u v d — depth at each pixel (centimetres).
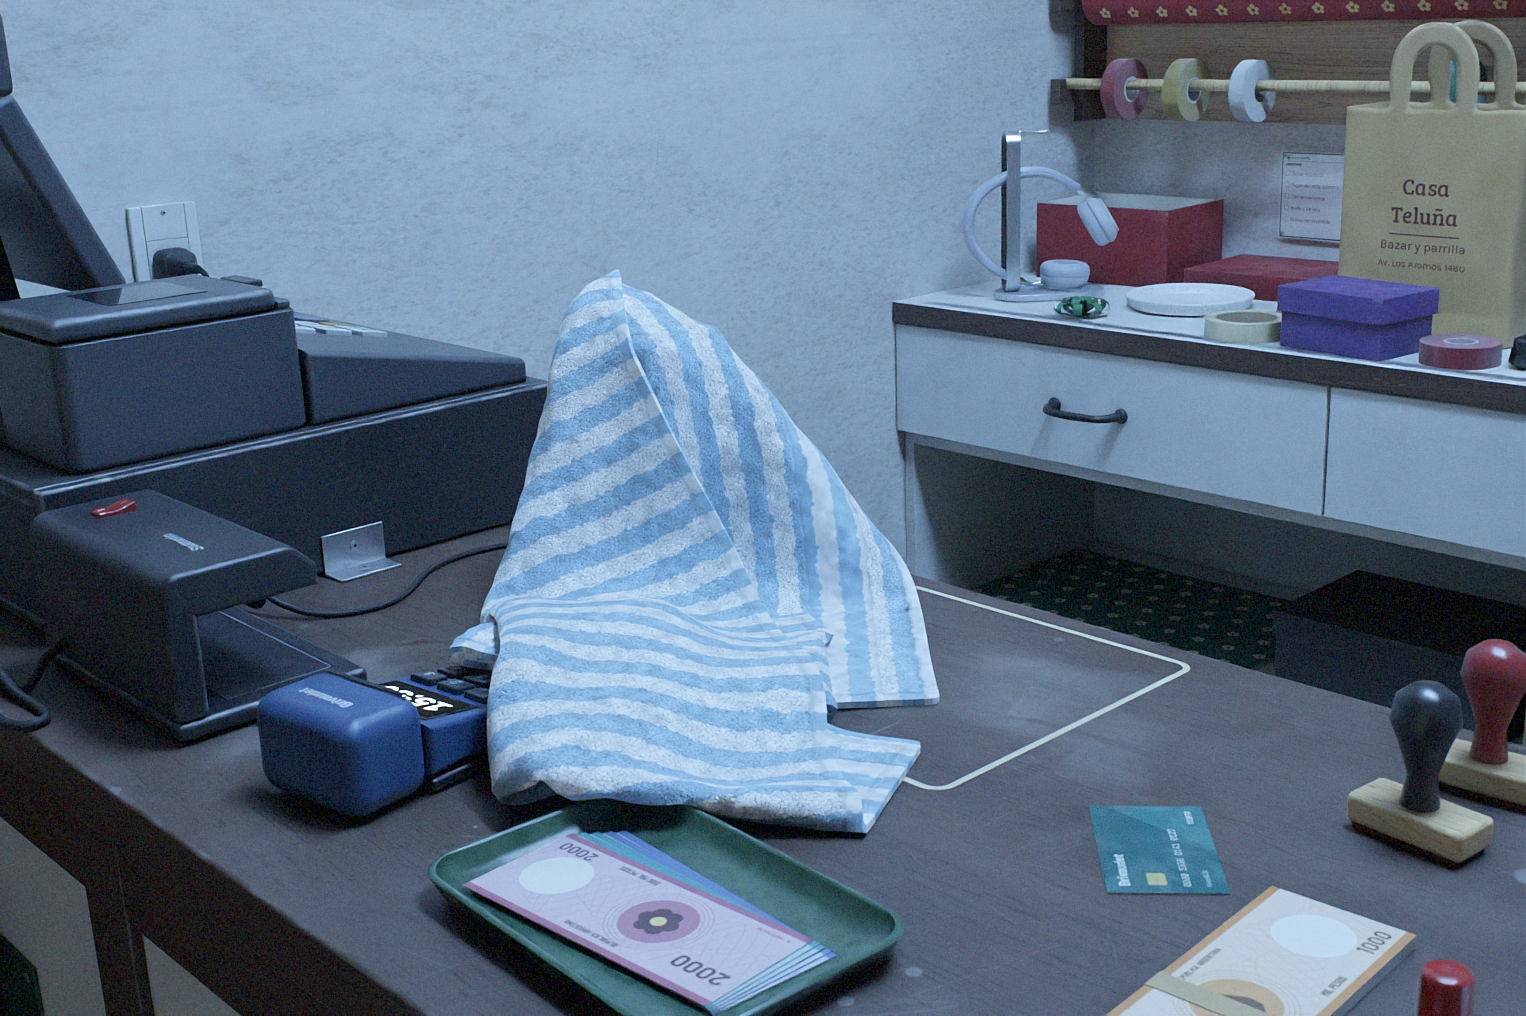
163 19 175.0
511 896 77.7
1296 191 257.9
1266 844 81.2
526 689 89.0
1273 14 240.5
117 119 173.6
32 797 107.2
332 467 124.1
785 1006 68.1
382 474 127.0
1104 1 258.4
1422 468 201.0
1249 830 82.6
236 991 89.3
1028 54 267.7
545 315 213.9
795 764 89.5
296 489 122.4
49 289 172.1
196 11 177.2
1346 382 205.2
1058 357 236.3
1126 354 227.4
